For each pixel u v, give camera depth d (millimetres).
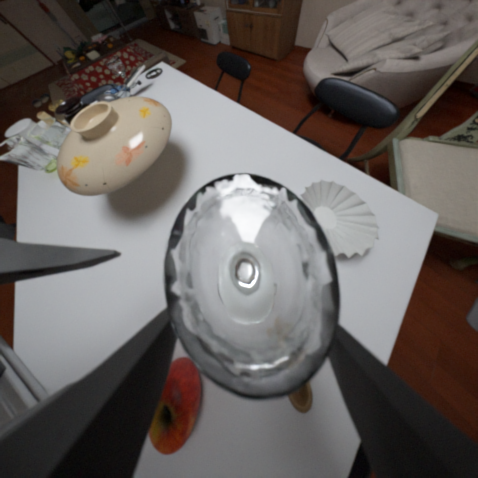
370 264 299
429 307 671
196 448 223
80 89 2048
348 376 50
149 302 324
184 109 665
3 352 310
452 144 633
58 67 3245
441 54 689
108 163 292
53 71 3161
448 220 502
